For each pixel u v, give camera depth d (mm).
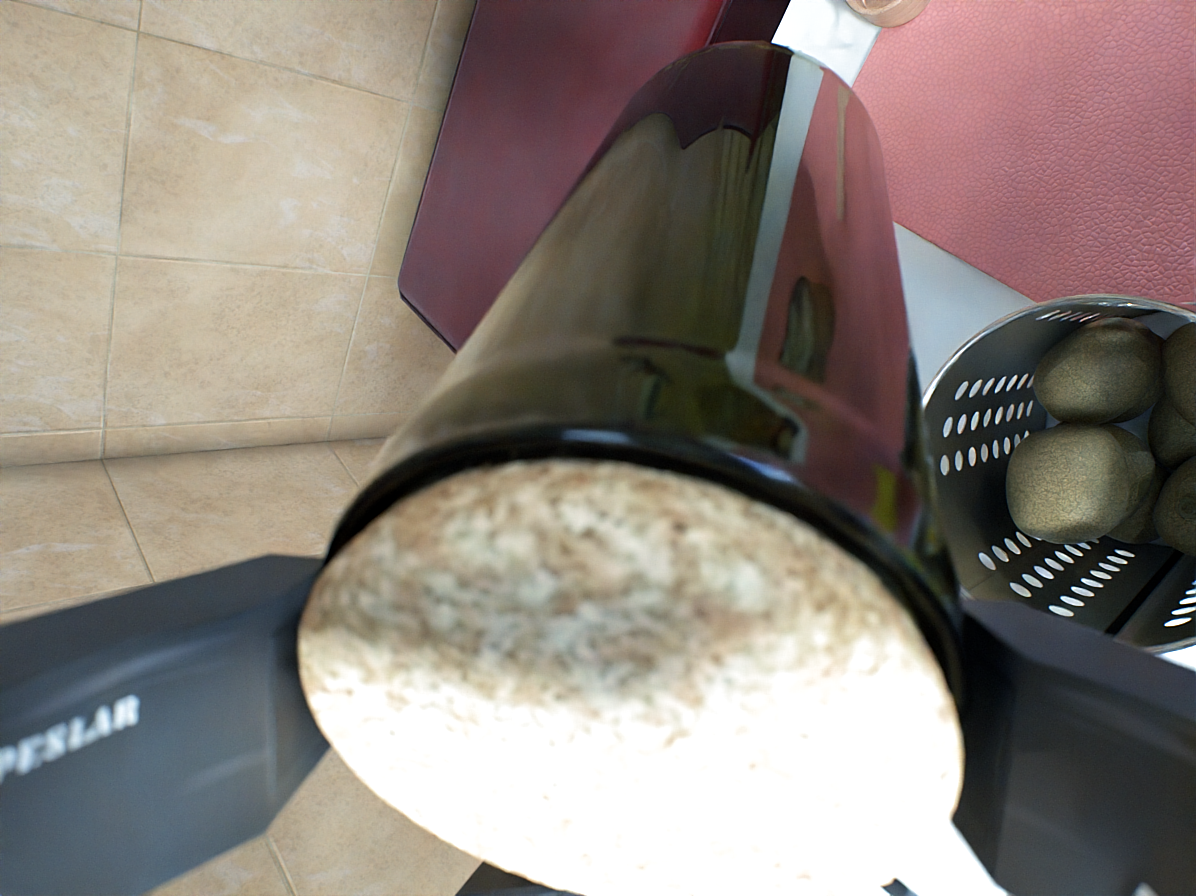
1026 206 406
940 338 449
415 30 941
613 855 90
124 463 1031
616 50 769
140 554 916
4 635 65
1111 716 68
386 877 716
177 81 813
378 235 1084
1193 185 355
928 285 451
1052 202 398
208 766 74
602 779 79
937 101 433
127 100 795
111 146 811
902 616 67
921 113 440
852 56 470
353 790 775
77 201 822
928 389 277
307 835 720
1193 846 61
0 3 684
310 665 78
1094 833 69
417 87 987
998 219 417
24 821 58
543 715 73
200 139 863
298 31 859
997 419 431
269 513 1061
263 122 895
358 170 1006
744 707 65
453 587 63
